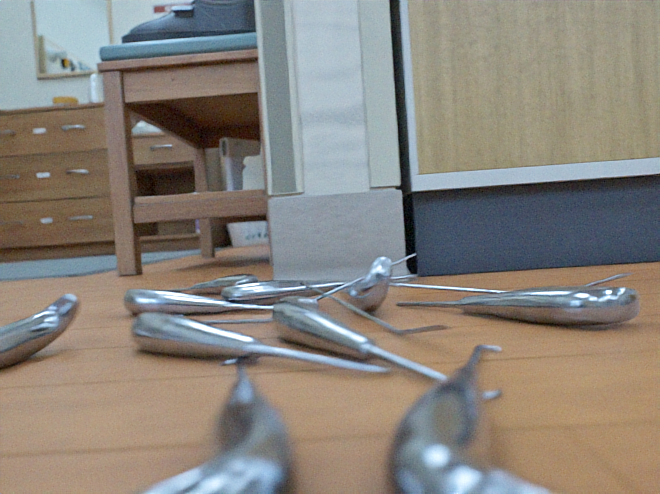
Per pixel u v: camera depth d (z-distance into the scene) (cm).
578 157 56.4
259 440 10.1
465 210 59.0
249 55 93.7
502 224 58.9
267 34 55.9
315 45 56.1
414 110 57.0
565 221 58.6
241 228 273.6
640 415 15.6
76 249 276.8
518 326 29.3
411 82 56.8
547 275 52.6
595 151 56.3
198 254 189.6
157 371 24.7
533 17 56.1
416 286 38.6
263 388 20.9
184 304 41.4
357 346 23.4
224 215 96.1
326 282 41.7
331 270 56.3
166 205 96.5
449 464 8.8
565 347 24.0
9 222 268.4
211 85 95.5
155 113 115.3
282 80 56.0
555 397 17.6
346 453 14.3
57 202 271.3
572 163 56.5
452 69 56.6
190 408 19.0
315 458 14.2
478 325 30.3
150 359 27.3
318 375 22.2
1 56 316.2
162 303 41.7
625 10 55.7
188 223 308.2
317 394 19.6
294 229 56.4
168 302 41.6
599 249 58.5
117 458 15.0
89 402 20.6
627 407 16.3
